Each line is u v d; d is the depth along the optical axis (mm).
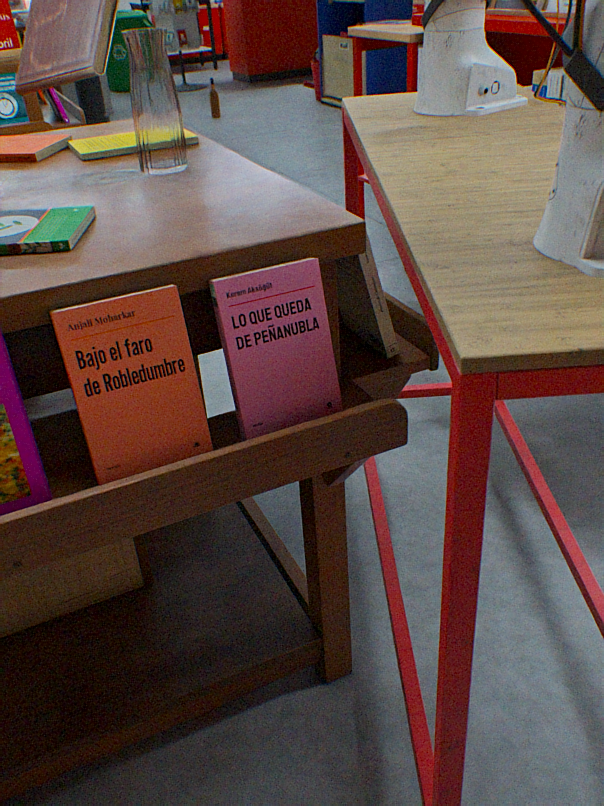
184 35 7602
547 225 754
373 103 1561
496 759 1236
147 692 1242
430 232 840
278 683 1389
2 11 2807
